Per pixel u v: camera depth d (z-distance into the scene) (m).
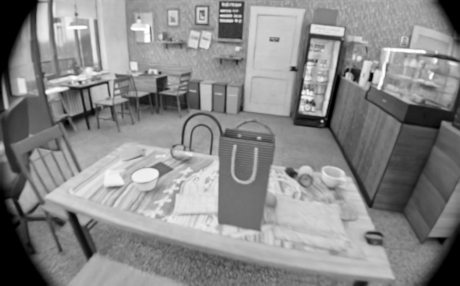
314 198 0.952
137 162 1.139
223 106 4.479
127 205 0.833
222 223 0.778
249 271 1.355
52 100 2.858
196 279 1.277
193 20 4.272
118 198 0.865
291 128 3.927
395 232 1.686
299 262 0.651
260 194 0.693
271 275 1.334
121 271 0.360
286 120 4.348
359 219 0.837
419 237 1.583
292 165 2.680
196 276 1.296
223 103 4.451
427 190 1.613
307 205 0.861
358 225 0.806
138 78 3.927
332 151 3.126
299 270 0.646
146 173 0.986
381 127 1.975
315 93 4.033
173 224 0.768
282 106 4.532
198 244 0.697
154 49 4.683
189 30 4.368
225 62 4.477
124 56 4.724
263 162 0.645
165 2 4.233
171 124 3.741
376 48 3.763
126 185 0.950
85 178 0.970
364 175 2.209
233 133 0.717
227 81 4.626
